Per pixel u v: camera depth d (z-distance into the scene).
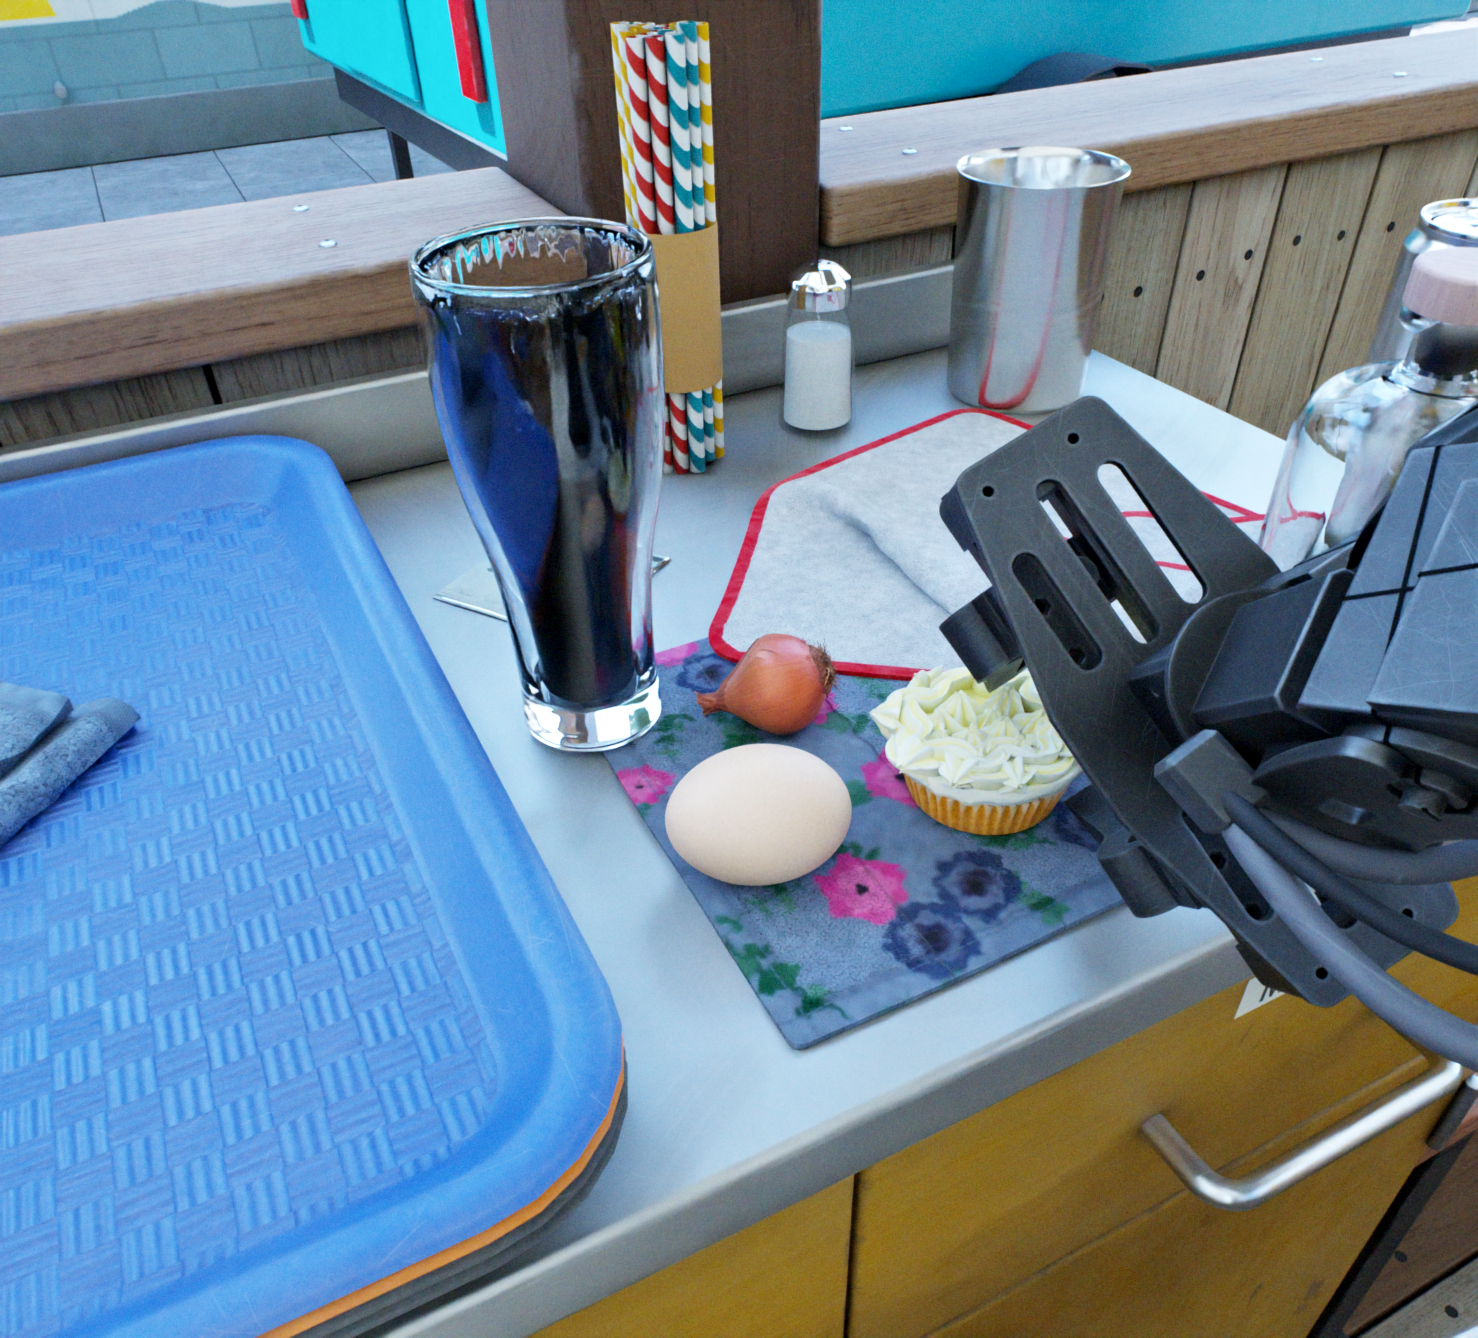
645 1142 0.293
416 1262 0.236
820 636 0.461
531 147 0.644
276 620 0.455
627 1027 0.321
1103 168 0.602
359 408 0.570
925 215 0.677
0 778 0.369
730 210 0.630
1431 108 0.811
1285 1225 0.601
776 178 0.632
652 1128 0.296
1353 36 3.650
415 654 0.397
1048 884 0.356
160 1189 0.266
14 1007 0.309
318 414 0.563
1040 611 0.290
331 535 0.469
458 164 2.929
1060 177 0.621
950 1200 0.384
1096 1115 0.400
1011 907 0.349
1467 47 0.918
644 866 0.370
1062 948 0.339
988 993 0.327
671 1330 0.344
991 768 0.349
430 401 0.584
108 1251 0.255
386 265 0.560
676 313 0.532
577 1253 0.273
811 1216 0.343
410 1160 0.270
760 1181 0.291
